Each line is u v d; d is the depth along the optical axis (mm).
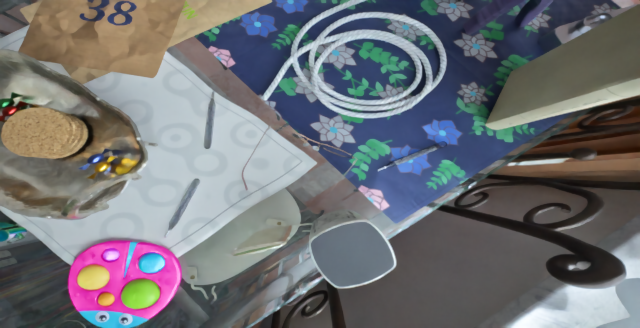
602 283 148
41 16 367
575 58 254
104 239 325
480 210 761
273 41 365
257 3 372
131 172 269
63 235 326
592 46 241
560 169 750
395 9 372
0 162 303
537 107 267
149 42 361
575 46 263
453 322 445
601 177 589
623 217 451
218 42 364
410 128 347
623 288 310
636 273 339
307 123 347
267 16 370
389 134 345
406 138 345
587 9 373
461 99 353
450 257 626
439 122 348
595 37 244
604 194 532
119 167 309
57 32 363
